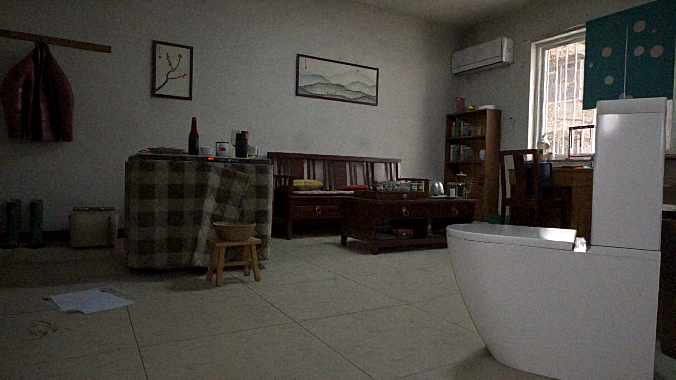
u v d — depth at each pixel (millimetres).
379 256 3371
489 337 1459
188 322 1773
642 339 1219
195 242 2489
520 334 1386
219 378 1296
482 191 5276
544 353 1357
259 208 2768
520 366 1399
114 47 3850
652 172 1182
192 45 4186
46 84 3499
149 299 2077
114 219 3417
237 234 2385
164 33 4055
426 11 5360
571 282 1293
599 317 1267
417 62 5610
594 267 1257
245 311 1935
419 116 5659
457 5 5150
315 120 4889
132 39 3920
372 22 5234
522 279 1362
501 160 4301
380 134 5352
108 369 1335
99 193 3830
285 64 4681
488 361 1470
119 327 1695
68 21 3669
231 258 2715
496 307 1415
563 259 1296
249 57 4476
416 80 5612
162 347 1514
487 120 5261
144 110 3991
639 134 1196
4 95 3322
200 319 1813
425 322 1852
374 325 1797
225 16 4337
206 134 4283
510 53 5214
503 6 5143
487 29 5605
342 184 4970
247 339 1608
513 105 5250
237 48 4410
